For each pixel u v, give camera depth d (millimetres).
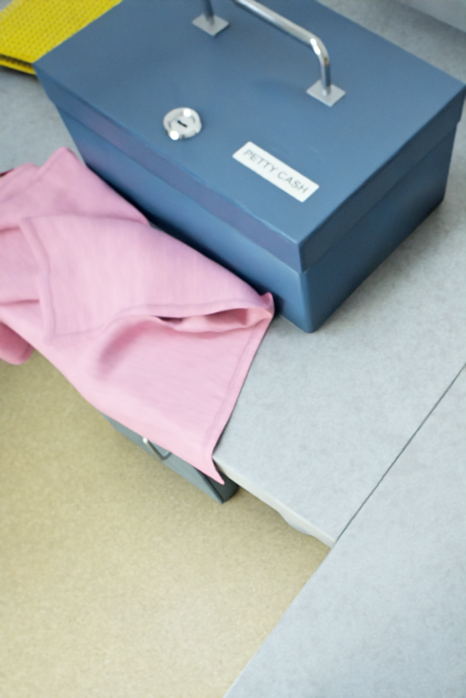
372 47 367
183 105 348
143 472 1160
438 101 352
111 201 410
